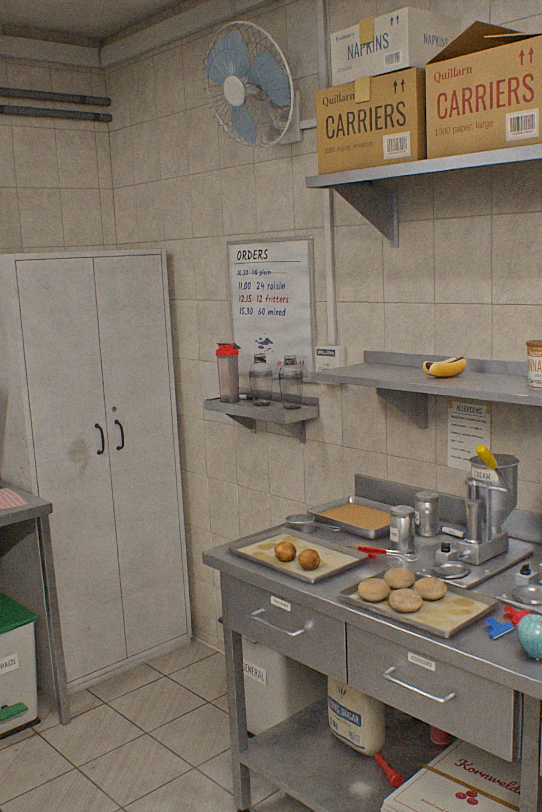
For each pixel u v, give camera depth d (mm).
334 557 2237
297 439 2993
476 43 1987
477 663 1653
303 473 2998
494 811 2044
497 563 2114
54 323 3042
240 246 3045
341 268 2697
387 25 2082
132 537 3387
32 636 3003
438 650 1727
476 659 1653
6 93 3230
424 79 2063
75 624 3241
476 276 2313
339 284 2715
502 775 2187
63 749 2897
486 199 2248
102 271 3157
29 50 3273
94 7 3088
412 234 2458
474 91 1915
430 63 2018
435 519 2370
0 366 3092
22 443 3050
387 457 2677
